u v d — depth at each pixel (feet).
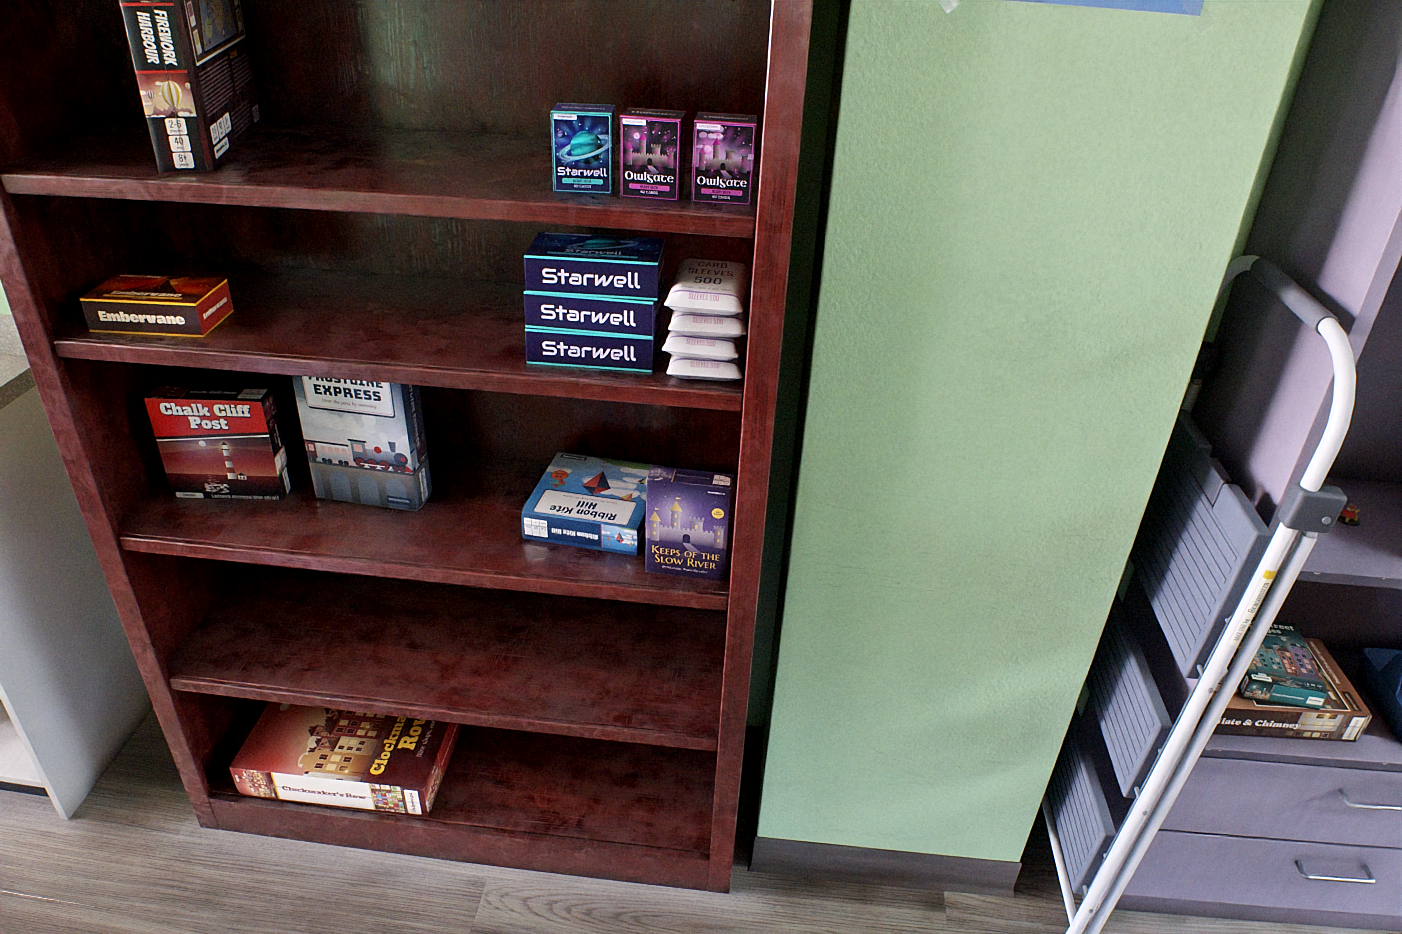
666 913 6.046
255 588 6.423
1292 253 4.342
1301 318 3.944
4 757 6.340
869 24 3.615
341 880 6.134
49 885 5.965
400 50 4.713
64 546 6.179
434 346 4.580
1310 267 4.181
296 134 4.759
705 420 5.655
